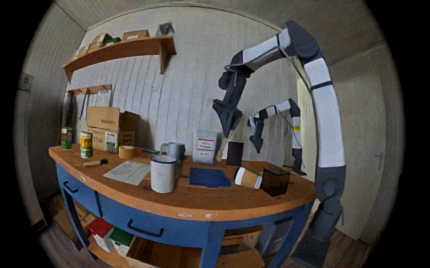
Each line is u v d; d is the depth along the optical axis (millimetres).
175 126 851
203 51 859
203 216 254
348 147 732
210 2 818
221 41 874
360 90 475
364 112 451
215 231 299
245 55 322
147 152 656
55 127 533
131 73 800
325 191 114
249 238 691
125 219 254
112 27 726
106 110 479
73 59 493
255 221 330
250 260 502
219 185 401
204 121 873
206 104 872
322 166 133
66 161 200
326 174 123
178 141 855
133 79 801
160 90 831
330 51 776
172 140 850
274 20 856
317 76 146
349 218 402
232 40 884
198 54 863
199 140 678
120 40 631
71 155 262
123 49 655
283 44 208
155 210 241
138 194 252
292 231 381
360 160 494
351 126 695
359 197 366
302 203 293
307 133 1738
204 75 865
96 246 294
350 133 711
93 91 728
